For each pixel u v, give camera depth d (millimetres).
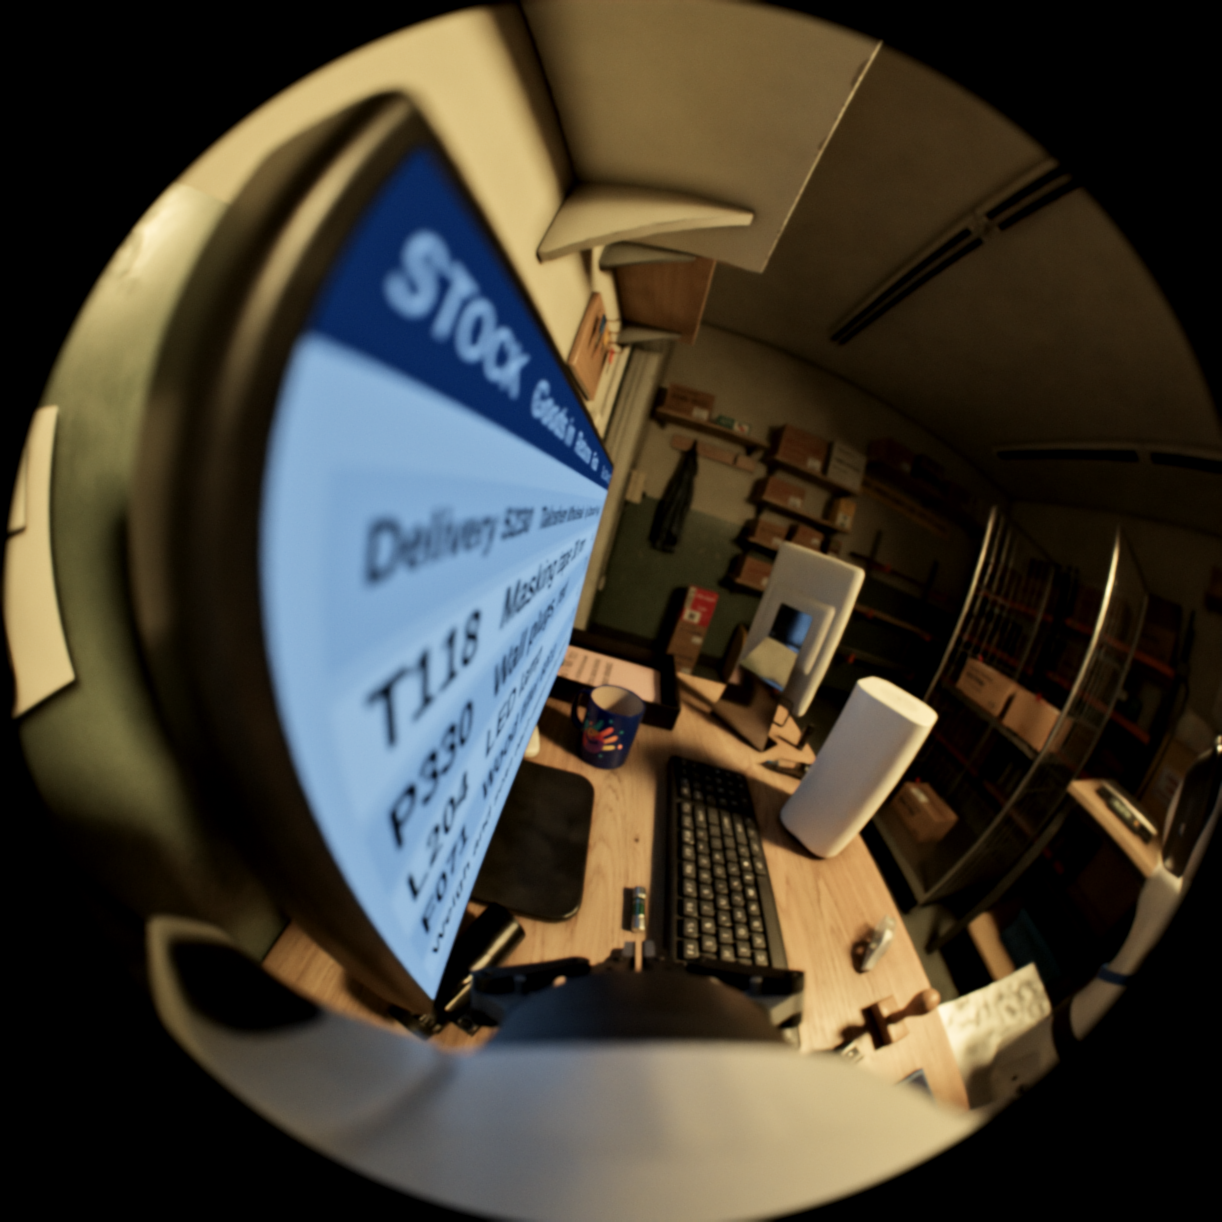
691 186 202
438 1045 97
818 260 1068
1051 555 1723
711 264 421
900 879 1016
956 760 2238
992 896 502
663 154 156
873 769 340
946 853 970
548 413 111
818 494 2528
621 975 55
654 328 728
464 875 144
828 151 360
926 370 1497
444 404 51
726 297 1754
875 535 2572
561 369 108
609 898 291
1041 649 1573
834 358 1992
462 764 119
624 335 738
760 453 2480
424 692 77
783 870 360
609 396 868
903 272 806
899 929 248
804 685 614
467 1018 108
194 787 78
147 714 53
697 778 486
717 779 495
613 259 414
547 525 170
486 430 71
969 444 1990
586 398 702
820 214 740
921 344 1285
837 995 176
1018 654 1805
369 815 54
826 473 2240
